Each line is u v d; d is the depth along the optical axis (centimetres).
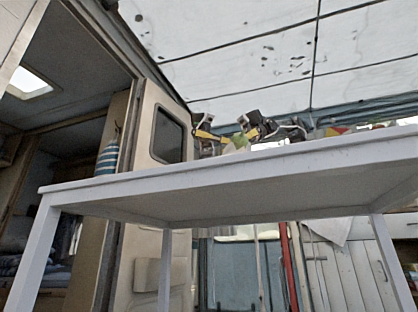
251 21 136.6
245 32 143.7
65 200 55.9
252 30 142.3
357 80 181.4
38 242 53.7
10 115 216.8
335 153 37.8
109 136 151.8
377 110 201.6
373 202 80.6
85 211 67.3
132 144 136.9
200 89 197.2
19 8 84.8
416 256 148.3
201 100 211.7
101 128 242.8
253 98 205.8
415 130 34.1
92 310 96.8
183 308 132.7
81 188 55.6
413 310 71.2
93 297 98.5
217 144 247.0
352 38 145.2
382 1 123.9
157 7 131.3
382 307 115.6
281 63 165.8
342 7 128.1
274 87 191.2
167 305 99.9
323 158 38.2
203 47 155.4
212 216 101.1
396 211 129.9
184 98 210.7
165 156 174.1
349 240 133.1
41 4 93.0
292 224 144.1
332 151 38.1
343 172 38.9
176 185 46.3
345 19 133.8
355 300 120.1
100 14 127.4
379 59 160.3
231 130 248.3
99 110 210.7
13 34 81.1
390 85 187.5
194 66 171.6
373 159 35.4
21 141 241.4
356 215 86.8
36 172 275.4
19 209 252.1
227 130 250.0
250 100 208.8
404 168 48.9
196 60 165.9
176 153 193.5
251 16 133.8
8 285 176.5
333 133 197.5
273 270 180.0
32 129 239.5
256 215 99.9
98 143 274.3
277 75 177.5
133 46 151.7
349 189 64.3
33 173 271.9
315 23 137.3
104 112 206.6
